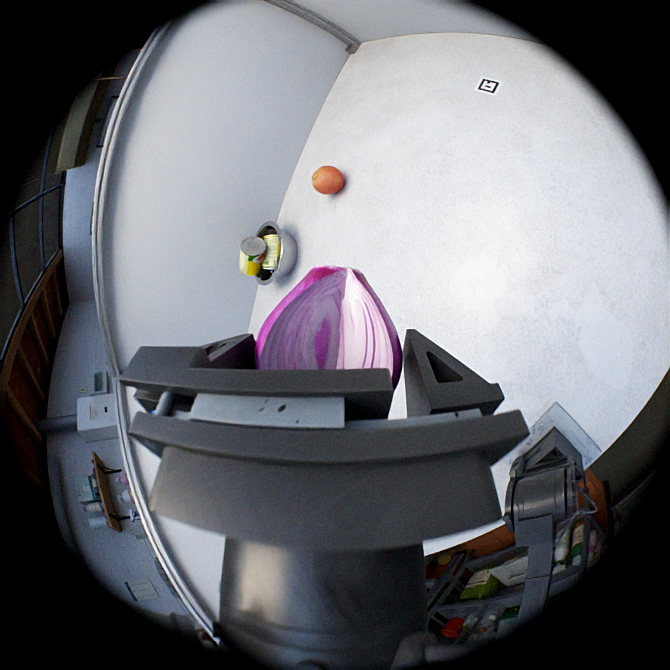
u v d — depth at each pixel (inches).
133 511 36.09
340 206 22.21
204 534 16.65
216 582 12.43
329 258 23.99
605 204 6.81
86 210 58.88
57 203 42.81
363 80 17.41
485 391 3.17
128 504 36.70
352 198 21.03
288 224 28.56
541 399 11.54
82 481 29.37
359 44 16.02
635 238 5.63
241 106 17.36
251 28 9.87
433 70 12.08
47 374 43.63
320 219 24.38
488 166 12.12
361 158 19.61
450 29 8.30
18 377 23.54
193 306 29.96
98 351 67.79
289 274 29.15
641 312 6.04
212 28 7.74
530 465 9.75
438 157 14.56
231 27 8.70
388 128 16.95
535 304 11.68
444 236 15.57
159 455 2.12
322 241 24.48
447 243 15.50
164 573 21.14
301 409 2.17
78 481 28.38
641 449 13.16
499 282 13.26
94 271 16.66
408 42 12.20
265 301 34.00
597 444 8.06
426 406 3.28
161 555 11.63
